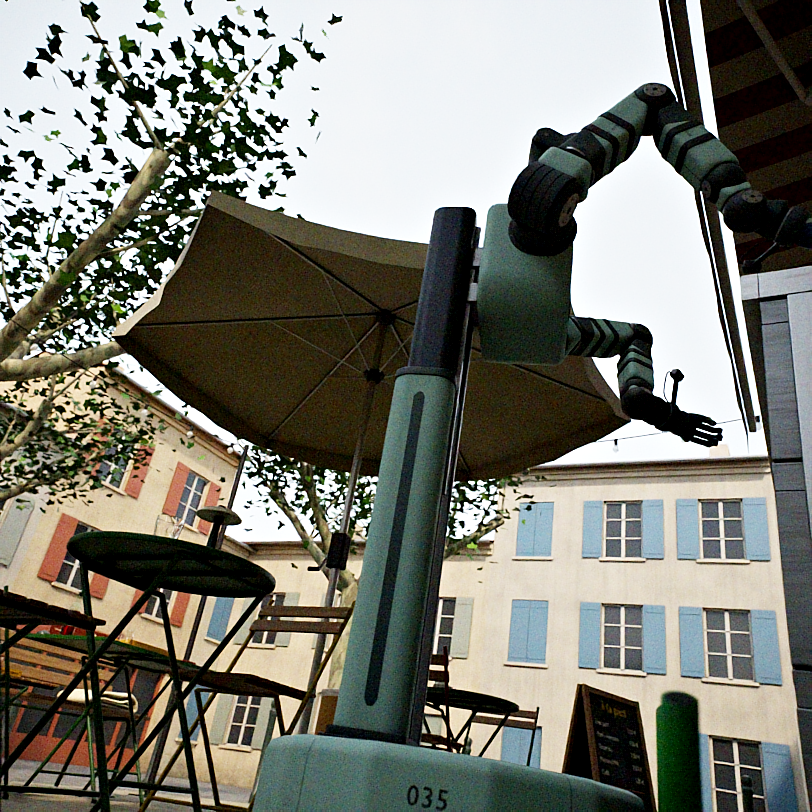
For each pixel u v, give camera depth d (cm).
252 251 325.2
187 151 693.5
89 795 217.5
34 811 292.6
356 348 421.9
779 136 278.2
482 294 136.2
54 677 483.2
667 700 43.2
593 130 134.1
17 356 822.6
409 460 123.3
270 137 800.8
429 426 125.9
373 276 342.1
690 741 42.6
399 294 364.2
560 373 375.2
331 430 468.7
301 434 476.2
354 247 282.9
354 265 331.4
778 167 290.0
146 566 234.4
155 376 401.1
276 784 97.6
